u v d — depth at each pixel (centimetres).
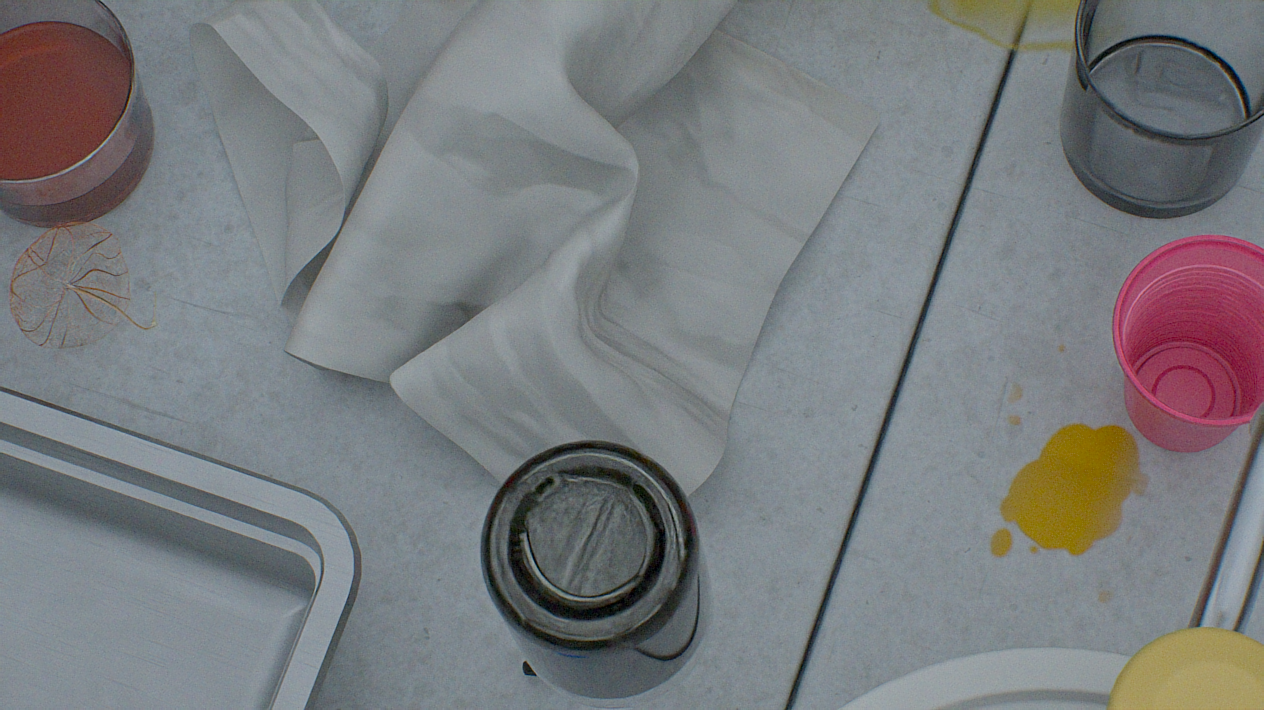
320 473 112.1
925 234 113.9
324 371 113.3
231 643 110.2
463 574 110.7
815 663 109.0
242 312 114.2
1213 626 78.1
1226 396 111.1
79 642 110.5
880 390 112.1
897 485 110.9
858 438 111.5
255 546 107.8
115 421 113.1
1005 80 117.8
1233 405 111.0
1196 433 106.5
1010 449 111.1
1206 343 111.7
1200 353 111.7
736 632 109.5
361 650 110.0
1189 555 109.6
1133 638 108.7
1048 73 115.7
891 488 110.9
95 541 111.4
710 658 109.2
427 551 111.0
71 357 114.0
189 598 110.8
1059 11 116.4
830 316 113.1
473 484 111.7
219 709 109.4
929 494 110.8
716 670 109.1
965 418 111.6
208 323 114.2
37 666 110.3
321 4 118.0
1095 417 111.4
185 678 109.9
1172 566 109.5
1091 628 108.9
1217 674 69.7
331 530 104.7
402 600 110.5
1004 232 113.8
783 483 111.1
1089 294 112.8
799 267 113.7
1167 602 109.1
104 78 114.3
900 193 114.4
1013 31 116.4
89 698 109.8
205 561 110.5
